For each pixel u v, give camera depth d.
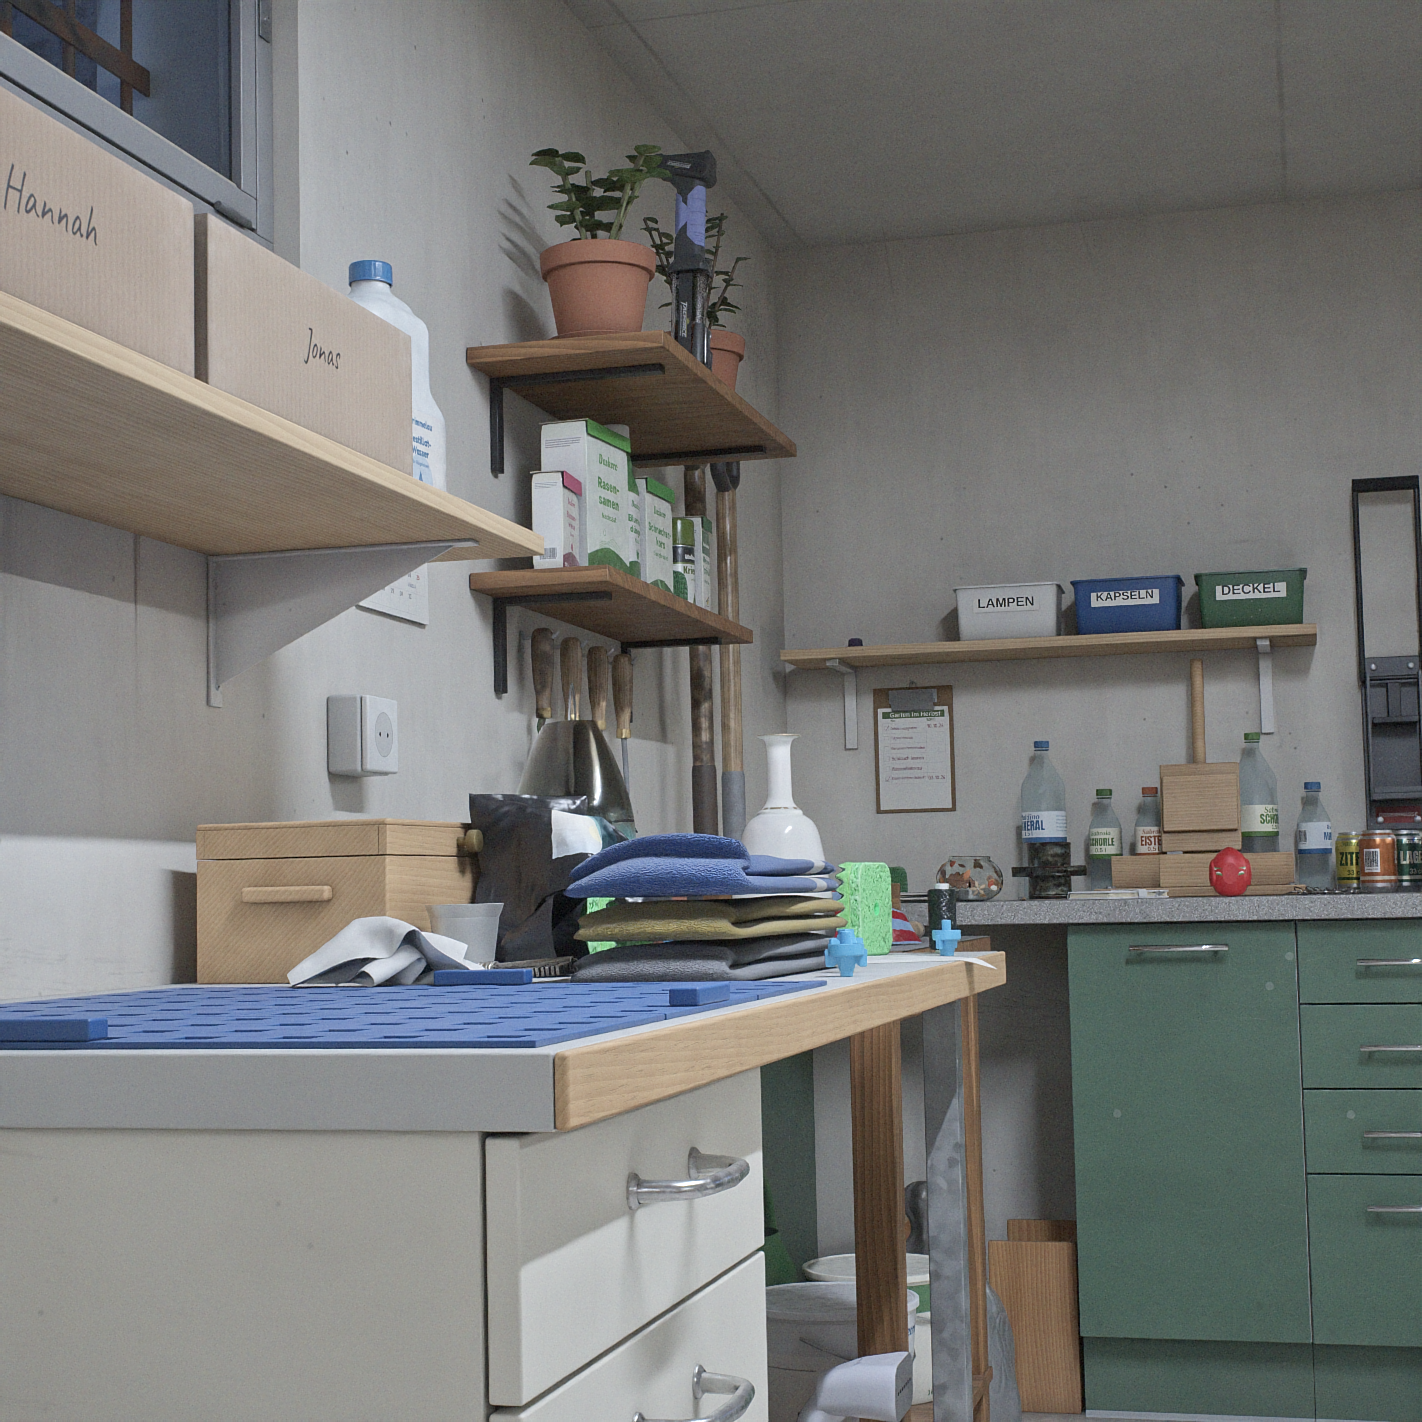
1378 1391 3.813
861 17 3.498
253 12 2.438
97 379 1.468
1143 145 4.132
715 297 4.250
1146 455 4.533
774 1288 3.023
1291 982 3.832
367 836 2.030
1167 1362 3.908
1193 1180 3.853
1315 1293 3.789
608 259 2.971
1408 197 4.430
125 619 2.060
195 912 2.167
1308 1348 3.848
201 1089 1.112
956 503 4.629
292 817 2.383
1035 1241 4.004
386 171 2.706
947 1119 2.543
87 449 1.691
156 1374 1.119
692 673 3.746
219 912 2.076
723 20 3.498
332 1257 1.098
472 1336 1.077
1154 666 4.501
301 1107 1.097
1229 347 4.503
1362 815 4.377
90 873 1.982
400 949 1.843
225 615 2.219
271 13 2.481
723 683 3.952
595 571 2.872
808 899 2.097
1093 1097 3.907
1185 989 3.878
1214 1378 3.885
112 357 1.445
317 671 2.458
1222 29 3.579
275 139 2.475
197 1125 1.111
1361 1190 3.780
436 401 2.834
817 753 4.672
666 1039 1.225
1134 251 4.566
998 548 4.600
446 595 2.841
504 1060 1.071
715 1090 1.436
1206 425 4.505
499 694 3.015
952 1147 2.540
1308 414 4.454
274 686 2.353
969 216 4.545
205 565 2.215
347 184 2.591
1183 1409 3.895
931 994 2.085
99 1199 1.133
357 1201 1.097
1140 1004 3.896
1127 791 4.499
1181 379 4.524
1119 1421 3.897
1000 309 4.631
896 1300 2.730
